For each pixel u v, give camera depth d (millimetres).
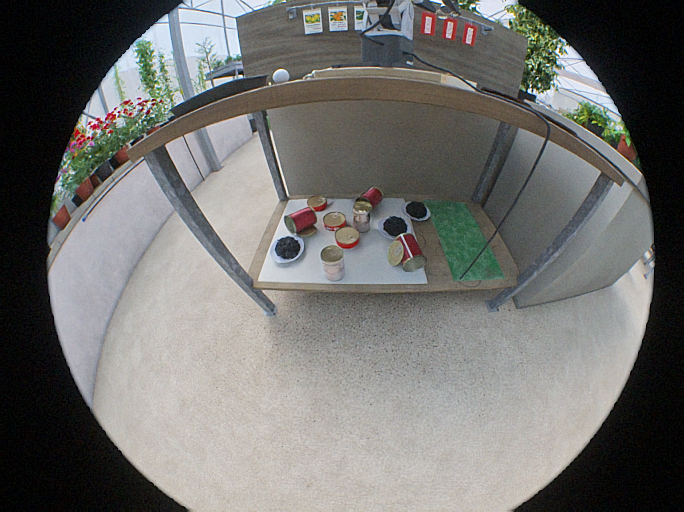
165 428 392
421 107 712
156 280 924
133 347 613
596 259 406
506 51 323
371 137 856
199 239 412
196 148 1593
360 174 1031
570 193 419
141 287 883
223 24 1539
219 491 263
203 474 300
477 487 274
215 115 179
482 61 399
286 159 954
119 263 829
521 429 393
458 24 300
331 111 754
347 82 164
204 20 1077
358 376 641
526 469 245
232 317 794
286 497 312
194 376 595
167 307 806
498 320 733
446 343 698
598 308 627
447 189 1072
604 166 147
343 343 725
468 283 611
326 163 979
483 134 763
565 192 444
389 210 873
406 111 736
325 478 385
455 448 421
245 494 287
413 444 460
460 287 603
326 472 402
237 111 181
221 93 221
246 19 293
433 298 835
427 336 725
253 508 244
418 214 802
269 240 774
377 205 900
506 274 623
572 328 613
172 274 956
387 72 200
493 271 634
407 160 945
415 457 425
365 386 616
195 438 411
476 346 673
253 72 487
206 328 750
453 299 825
